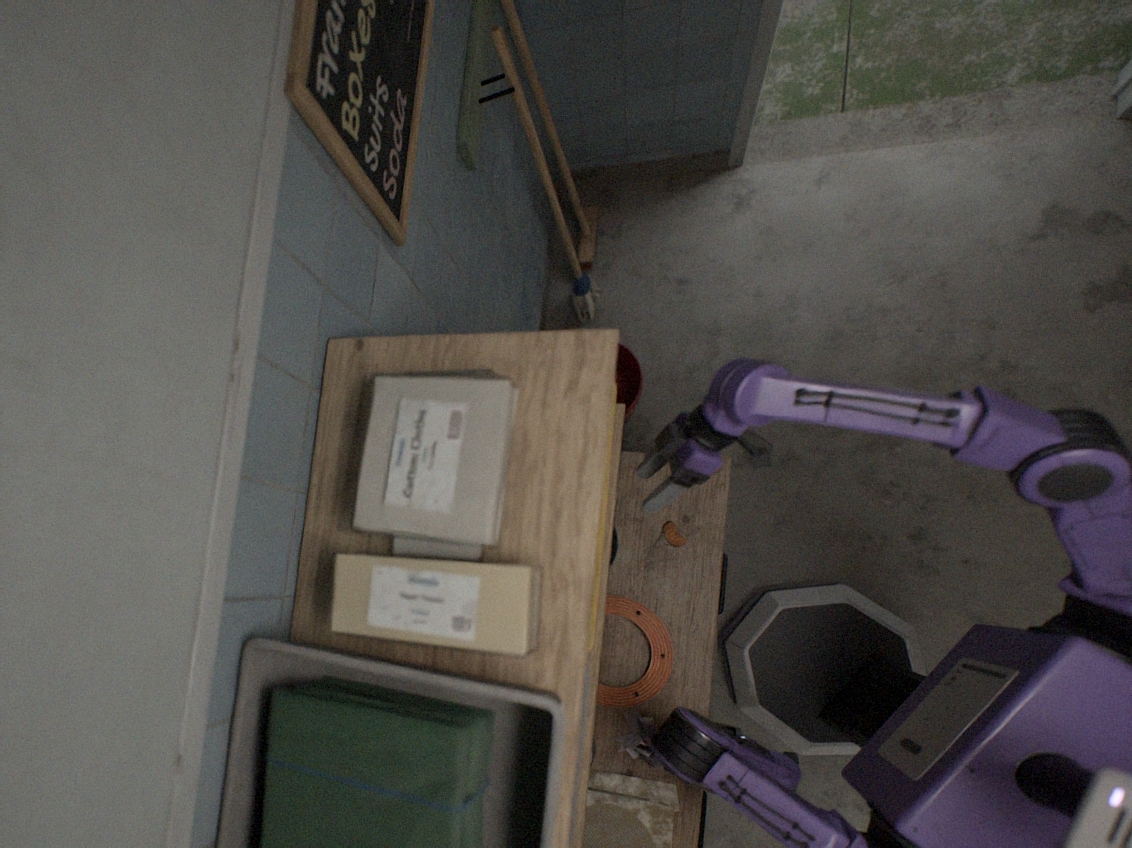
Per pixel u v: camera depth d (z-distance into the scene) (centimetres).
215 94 61.8
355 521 71.7
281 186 72.7
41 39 44.8
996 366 183.4
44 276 46.6
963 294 188.3
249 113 66.9
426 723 61.5
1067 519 69.1
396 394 71.4
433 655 74.3
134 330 55.0
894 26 203.0
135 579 57.7
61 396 48.8
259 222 69.0
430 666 74.3
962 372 186.5
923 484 187.4
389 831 61.5
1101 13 182.3
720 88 184.4
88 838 55.3
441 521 67.5
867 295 198.2
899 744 89.4
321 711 66.0
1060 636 75.4
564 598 69.0
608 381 69.5
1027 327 181.5
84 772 54.2
